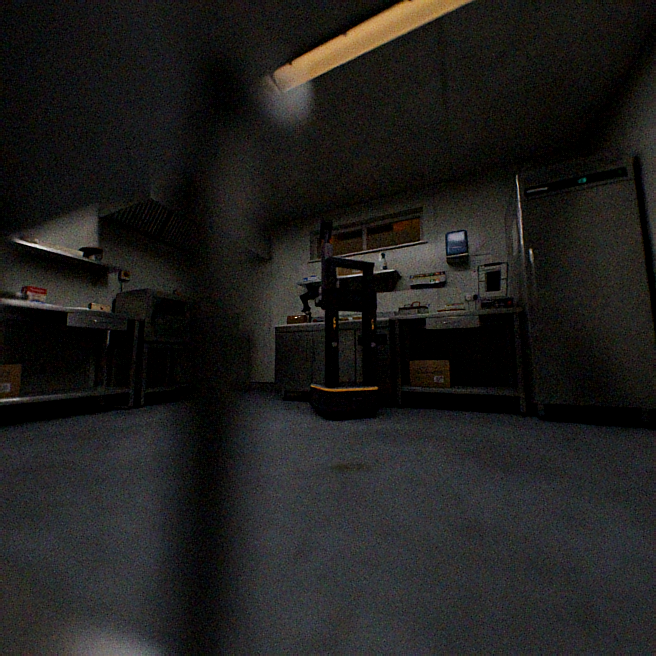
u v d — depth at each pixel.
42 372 2.603
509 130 2.617
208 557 0.191
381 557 0.669
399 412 2.493
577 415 2.334
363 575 0.613
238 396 0.223
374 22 1.716
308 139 2.714
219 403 0.206
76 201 0.405
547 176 2.211
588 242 2.062
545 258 2.165
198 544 0.194
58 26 0.193
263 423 2.081
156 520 0.826
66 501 0.940
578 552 0.683
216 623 0.194
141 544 0.719
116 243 3.222
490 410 2.575
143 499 0.951
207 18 0.188
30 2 0.180
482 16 1.747
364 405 2.226
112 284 3.164
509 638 0.474
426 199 3.441
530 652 0.451
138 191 0.381
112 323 2.545
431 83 2.170
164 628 0.494
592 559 0.660
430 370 2.733
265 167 3.112
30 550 0.698
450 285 3.225
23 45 0.204
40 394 2.251
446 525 0.796
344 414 2.165
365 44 1.810
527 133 2.653
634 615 0.515
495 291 3.024
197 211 0.229
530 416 2.300
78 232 2.904
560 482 1.071
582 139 2.730
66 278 2.796
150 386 3.119
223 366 0.211
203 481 0.197
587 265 2.051
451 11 1.721
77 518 0.838
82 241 2.931
